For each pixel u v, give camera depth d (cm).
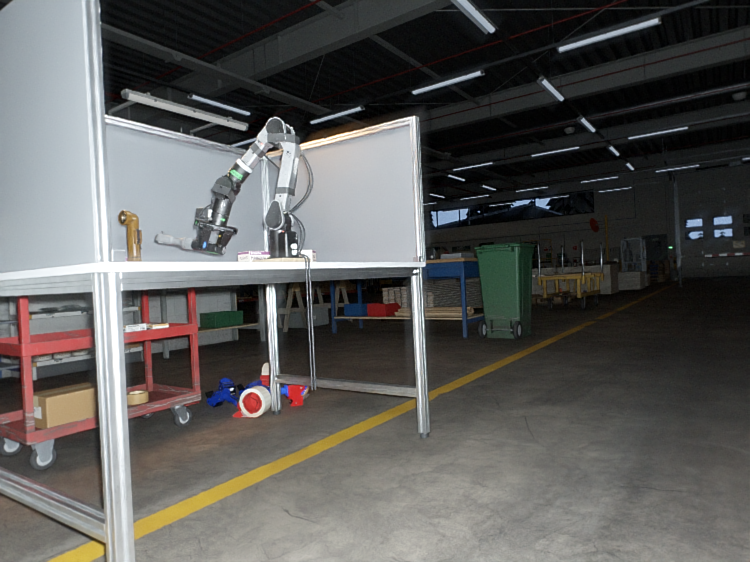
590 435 215.3
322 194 256.6
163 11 877.5
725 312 700.1
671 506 149.0
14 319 439.8
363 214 242.8
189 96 958.5
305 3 893.5
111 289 107.7
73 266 109.7
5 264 127.9
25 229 120.8
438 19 976.5
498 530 140.0
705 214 2256.3
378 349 502.8
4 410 314.9
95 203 103.7
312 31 950.9
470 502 157.9
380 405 282.7
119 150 209.7
